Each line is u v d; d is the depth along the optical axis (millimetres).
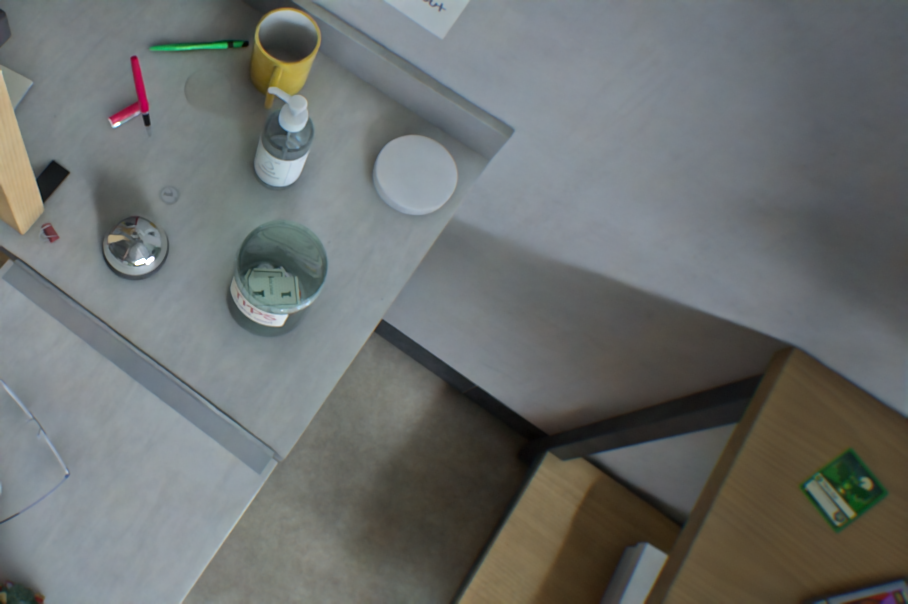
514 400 1847
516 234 1340
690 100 925
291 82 1186
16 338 1111
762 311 1118
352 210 1176
